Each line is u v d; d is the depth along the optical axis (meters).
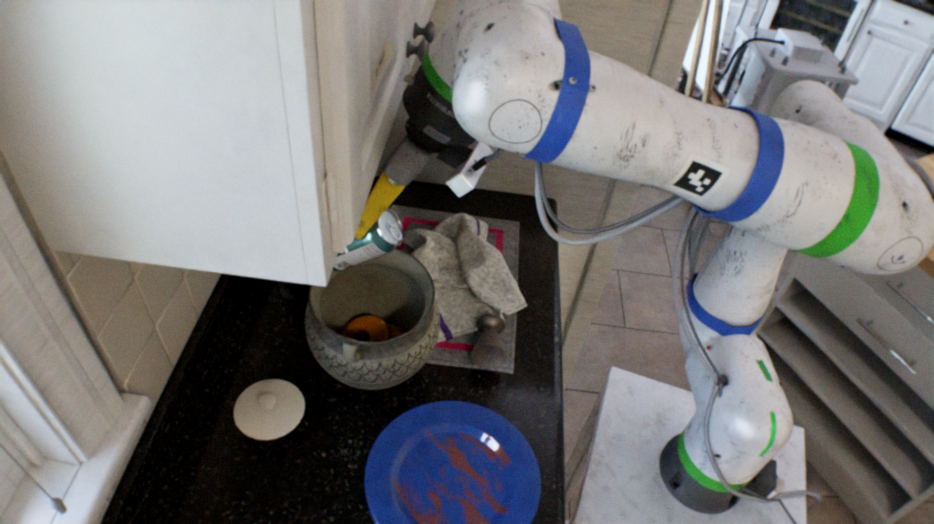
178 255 0.576
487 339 1.063
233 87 0.440
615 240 1.552
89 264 0.660
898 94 3.552
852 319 1.690
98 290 0.684
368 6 0.515
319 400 1.014
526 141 0.495
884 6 3.319
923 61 3.376
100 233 0.565
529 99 0.468
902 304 1.533
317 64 0.453
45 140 0.489
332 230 0.572
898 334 1.563
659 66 1.209
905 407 1.679
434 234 1.266
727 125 0.517
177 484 0.883
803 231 0.548
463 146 0.676
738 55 2.687
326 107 0.478
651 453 1.054
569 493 1.499
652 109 0.492
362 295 1.067
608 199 1.477
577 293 1.721
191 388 0.947
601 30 1.169
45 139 0.488
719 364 0.911
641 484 1.010
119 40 0.418
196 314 0.976
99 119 0.469
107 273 0.699
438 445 0.937
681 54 1.186
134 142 0.483
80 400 0.654
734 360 0.903
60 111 0.466
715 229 2.912
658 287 2.587
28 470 0.668
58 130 0.480
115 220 0.550
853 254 0.570
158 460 0.852
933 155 1.817
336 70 0.460
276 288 1.184
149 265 0.799
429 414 0.961
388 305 1.076
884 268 0.586
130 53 0.425
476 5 0.534
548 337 1.155
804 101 0.700
